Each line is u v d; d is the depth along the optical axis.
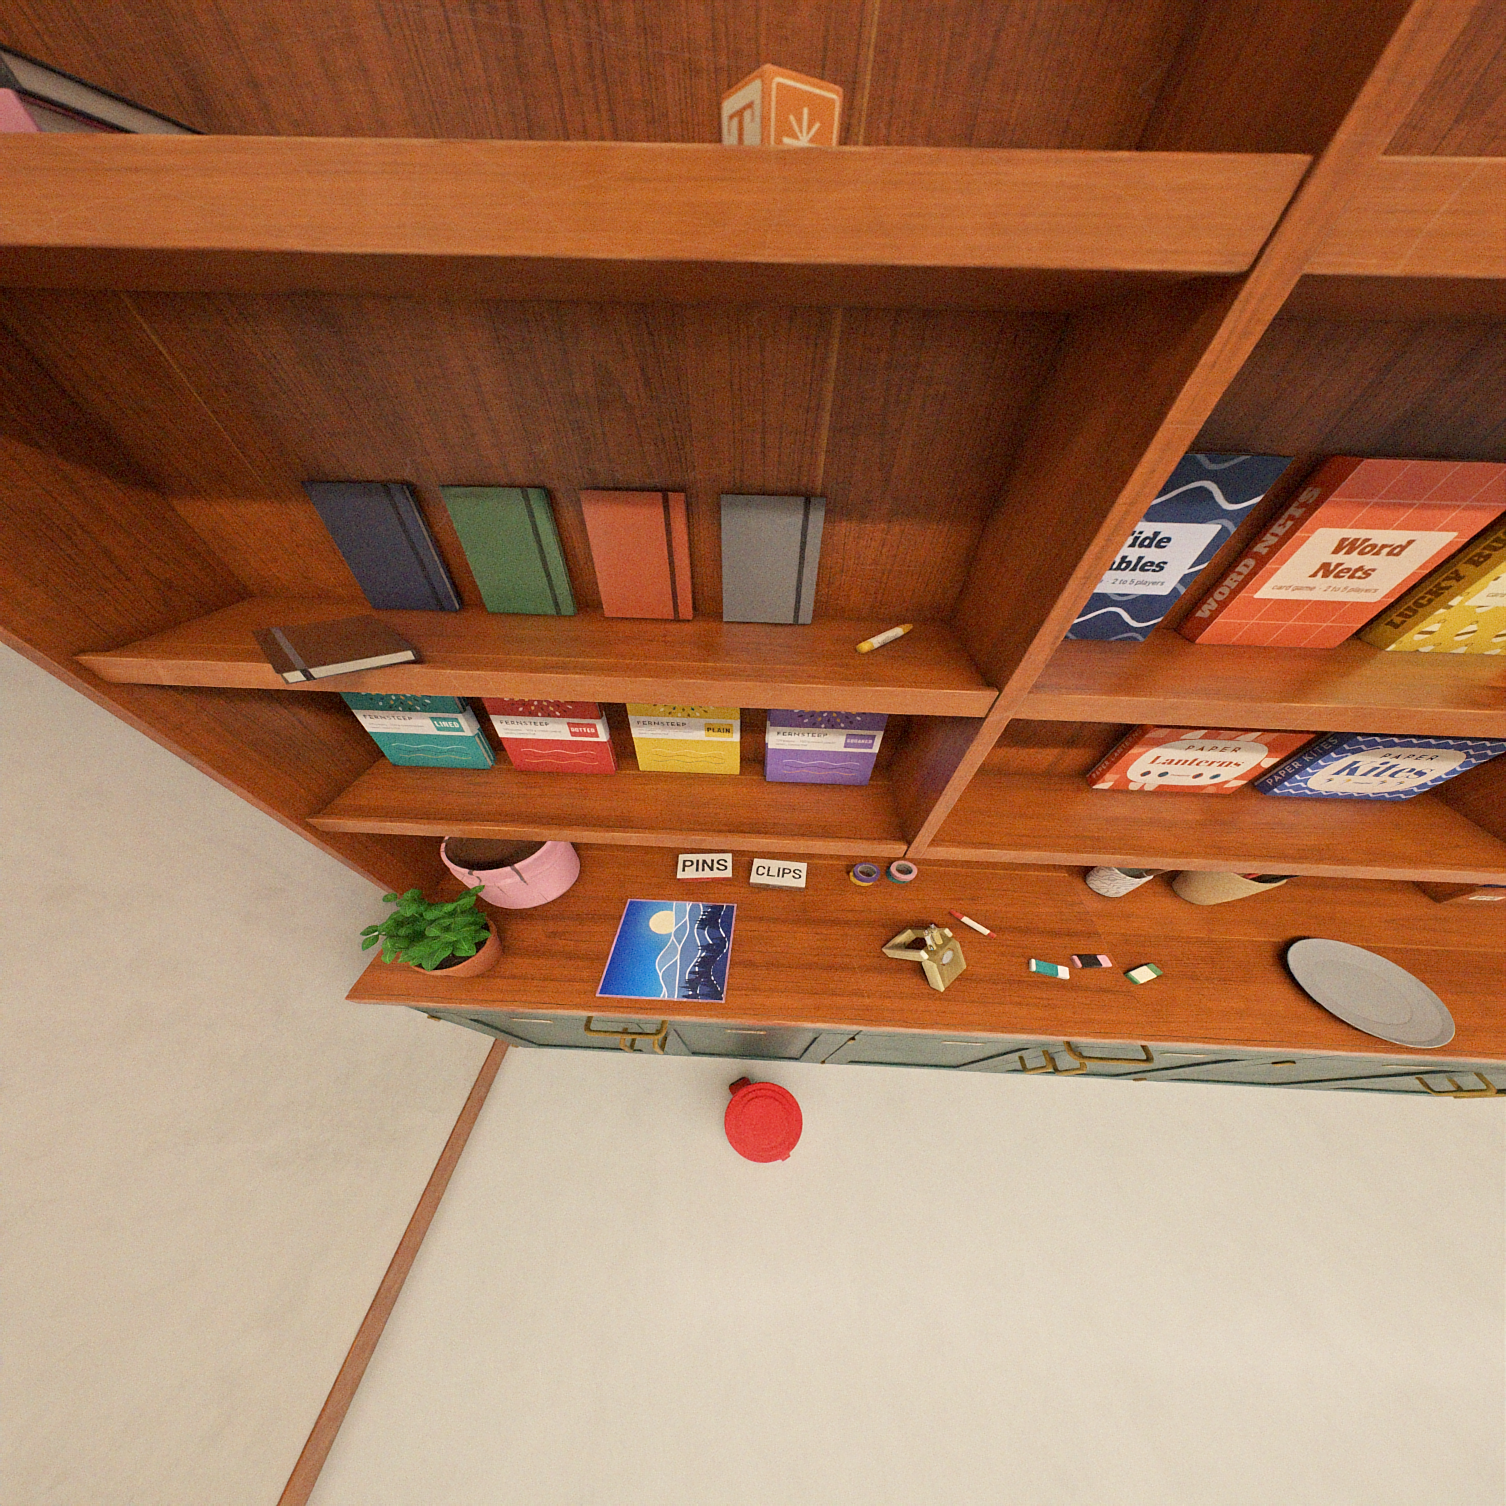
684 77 0.263
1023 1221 1.117
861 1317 0.996
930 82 0.260
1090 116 0.267
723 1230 1.095
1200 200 0.184
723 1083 1.326
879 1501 0.832
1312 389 0.357
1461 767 0.645
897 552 0.472
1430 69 0.159
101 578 0.423
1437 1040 0.701
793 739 0.651
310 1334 0.809
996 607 0.411
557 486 0.437
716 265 0.228
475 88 0.269
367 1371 0.929
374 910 0.876
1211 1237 1.103
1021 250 0.197
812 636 0.490
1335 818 0.679
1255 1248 1.090
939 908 0.878
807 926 0.843
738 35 0.252
